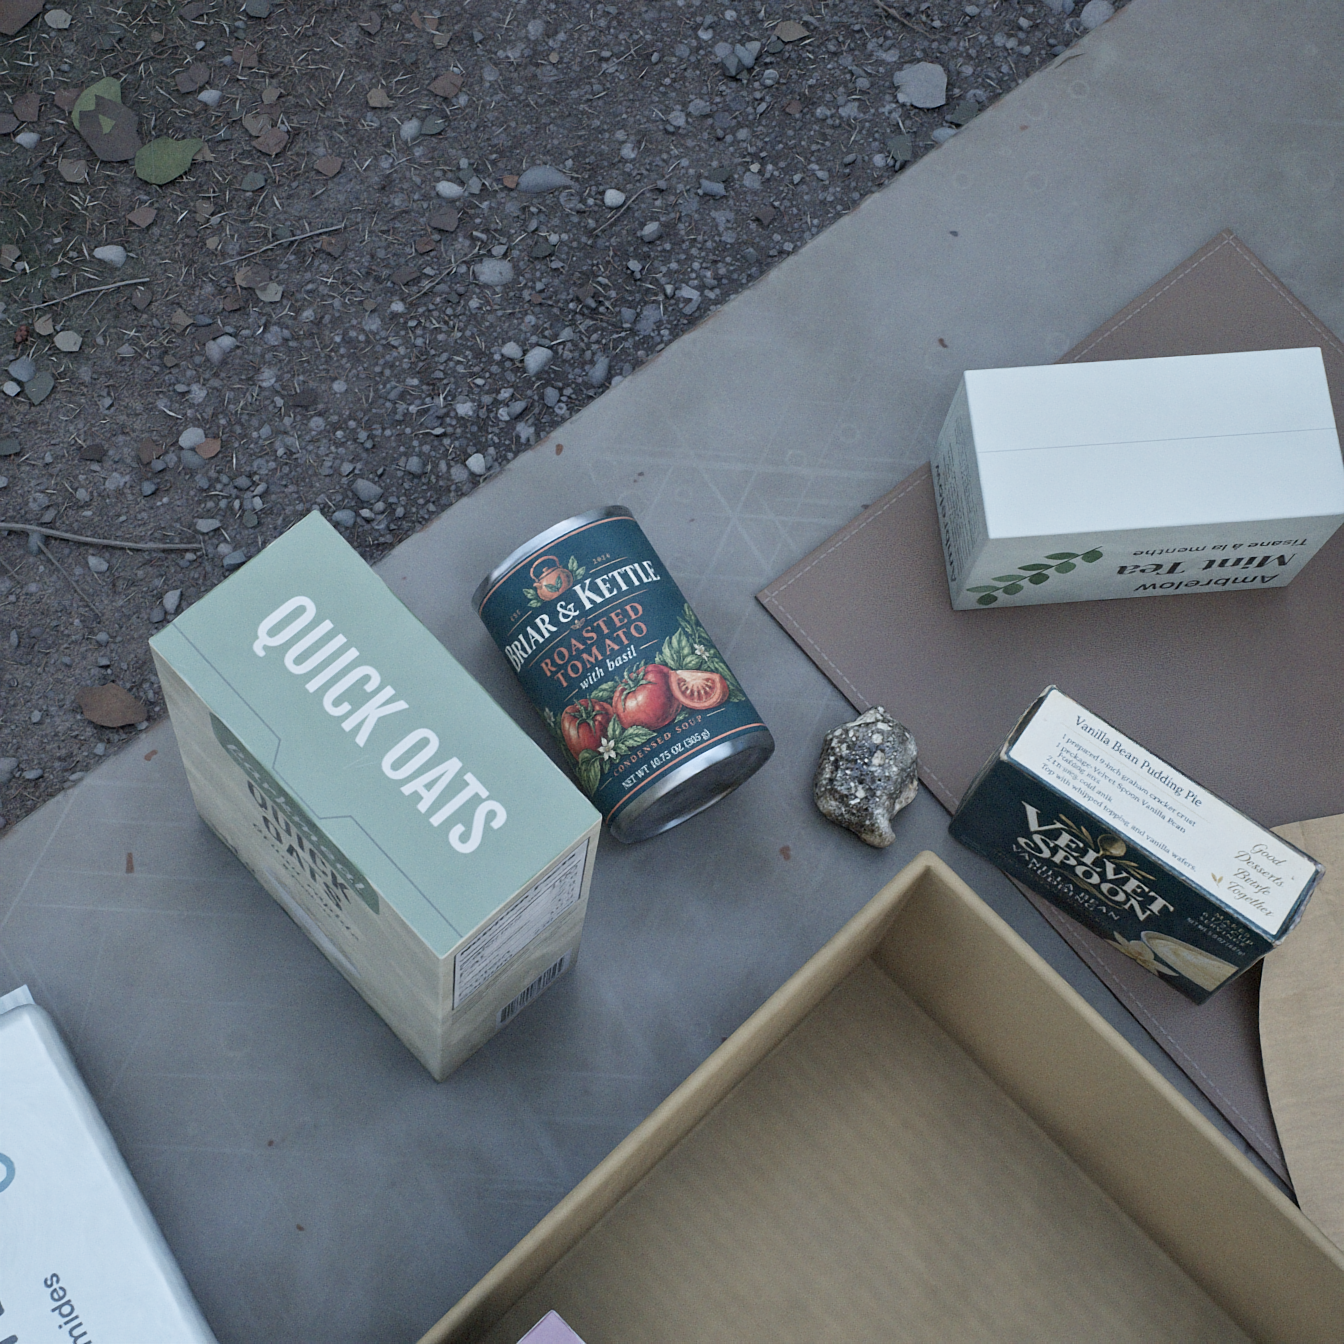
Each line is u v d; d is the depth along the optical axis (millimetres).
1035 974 826
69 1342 847
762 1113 928
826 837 968
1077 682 993
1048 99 1079
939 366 1035
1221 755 988
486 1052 933
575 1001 941
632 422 1017
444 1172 918
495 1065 931
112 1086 919
